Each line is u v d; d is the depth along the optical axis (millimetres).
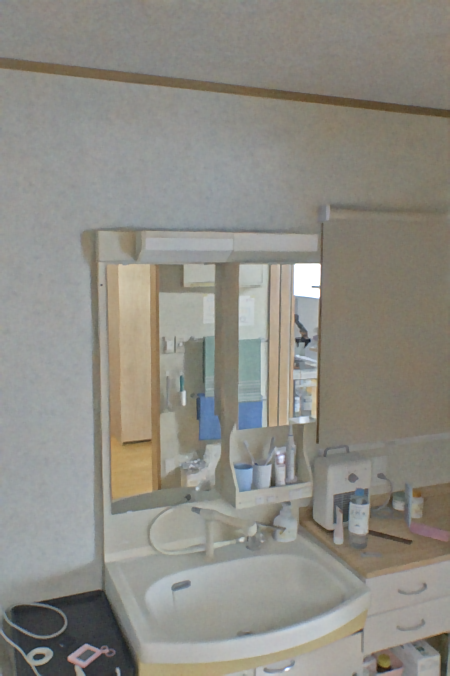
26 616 1935
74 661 1710
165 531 2162
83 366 2009
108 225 1984
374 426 2451
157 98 1994
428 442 2599
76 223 1946
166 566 2074
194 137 2056
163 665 1675
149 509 2130
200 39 1646
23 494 1986
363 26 1549
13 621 1881
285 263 2100
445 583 2131
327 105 2228
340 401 2377
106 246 1938
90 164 1940
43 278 1928
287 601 2094
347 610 1835
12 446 1955
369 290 2371
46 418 1984
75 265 1960
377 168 2340
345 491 2270
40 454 1991
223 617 2021
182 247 1964
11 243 1880
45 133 1879
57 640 1815
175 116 2023
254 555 2152
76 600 2024
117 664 1709
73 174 1924
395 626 2068
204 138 2069
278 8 1439
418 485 2607
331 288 2306
